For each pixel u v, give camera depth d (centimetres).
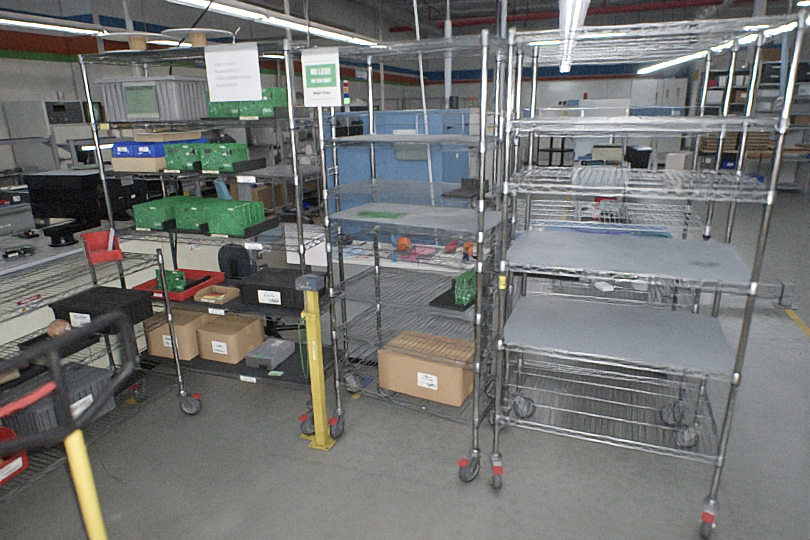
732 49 228.6
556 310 255.5
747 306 185.5
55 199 305.3
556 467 255.4
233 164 258.5
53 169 783.6
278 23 682.5
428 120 489.7
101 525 125.5
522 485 243.9
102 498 240.6
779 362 351.7
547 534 215.6
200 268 393.3
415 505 233.1
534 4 2056.5
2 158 787.7
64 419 115.4
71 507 235.3
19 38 795.9
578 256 217.8
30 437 107.8
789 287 438.8
